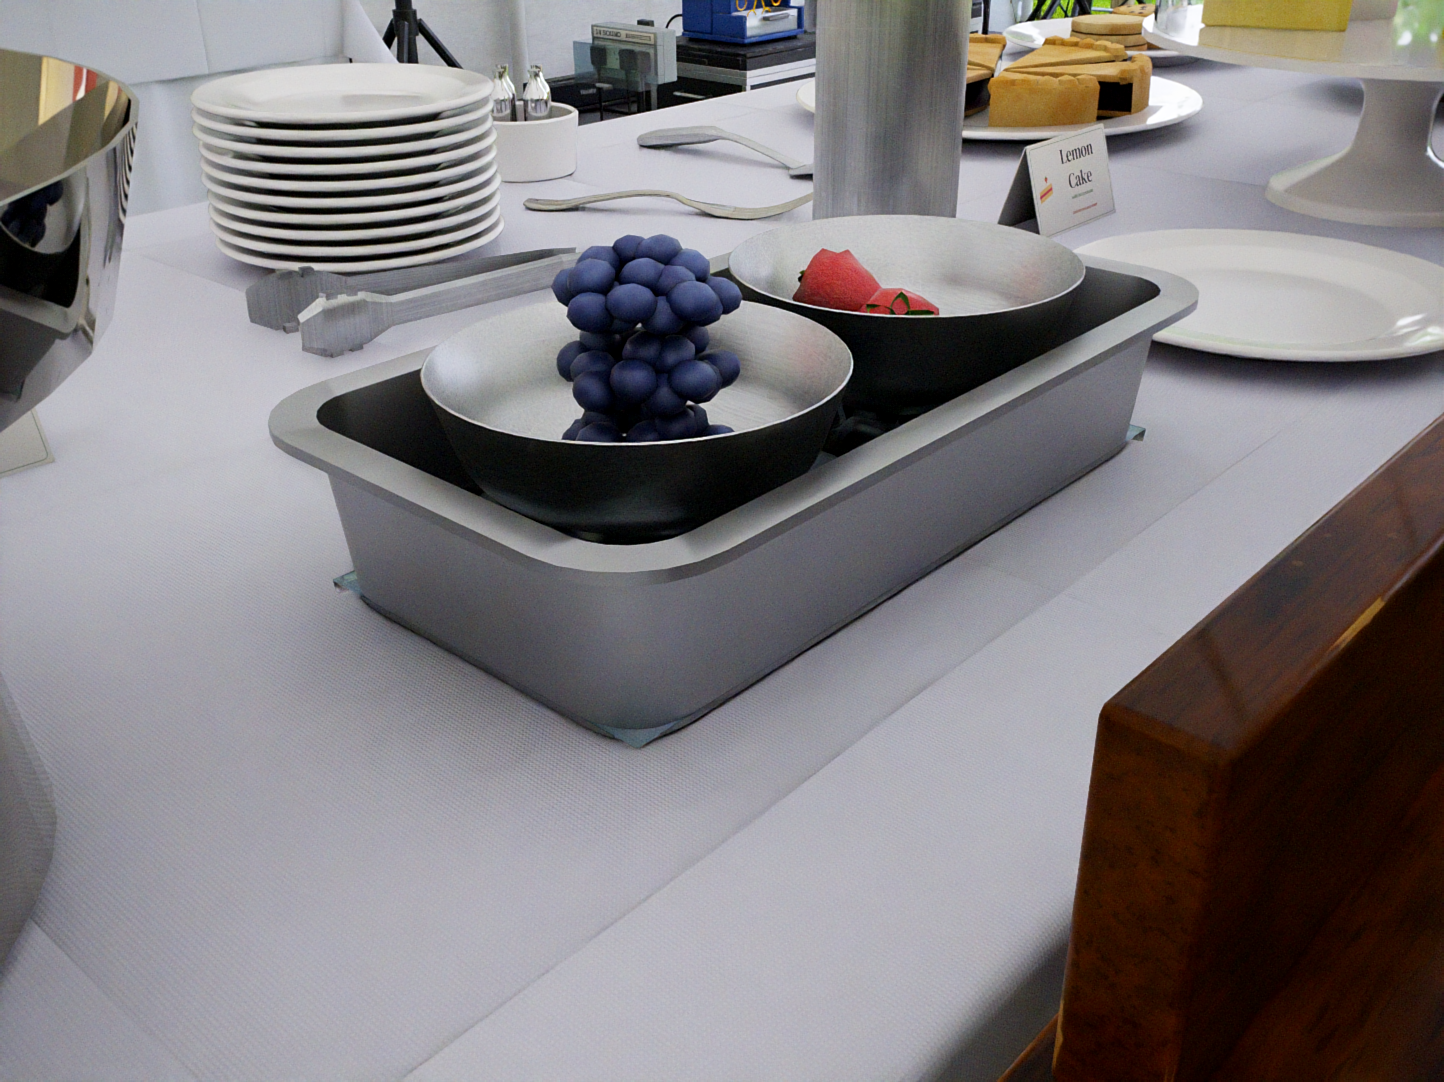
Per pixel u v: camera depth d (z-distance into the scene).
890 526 0.433
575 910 0.326
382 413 0.455
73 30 2.595
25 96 0.342
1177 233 0.775
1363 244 0.749
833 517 0.404
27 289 0.226
